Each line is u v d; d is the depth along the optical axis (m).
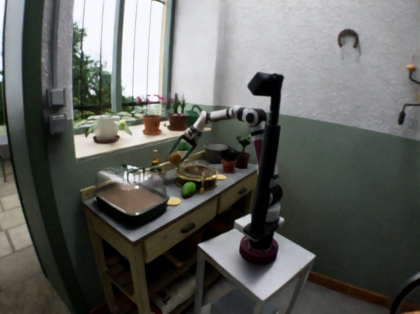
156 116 1.436
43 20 0.641
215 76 1.583
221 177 1.269
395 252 1.112
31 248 1.563
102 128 1.107
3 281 1.165
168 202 0.967
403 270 1.083
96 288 1.088
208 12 1.491
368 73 1.066
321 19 1.145
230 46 1.540
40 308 1.065
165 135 1.383
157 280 0.992
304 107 1.334
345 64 1.132
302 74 1.297
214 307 1.061
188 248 1.244
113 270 1.016
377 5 0.934
